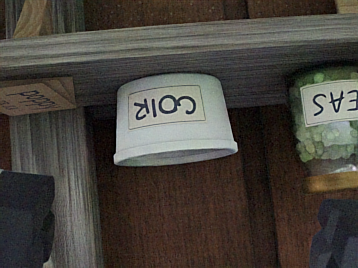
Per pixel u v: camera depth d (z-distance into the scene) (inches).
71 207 18.67
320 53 15.34
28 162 18.84
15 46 13.82
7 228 3.50
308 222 22.67
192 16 23.82
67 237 18.50
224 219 22.49
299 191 22.86
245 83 18.15
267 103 21.89
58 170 18.85
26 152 18.89
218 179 22.74
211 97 16.01
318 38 14.30
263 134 23.33
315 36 14.31
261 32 14.24
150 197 22.48
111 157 22.66
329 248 4.04
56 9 19.77
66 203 18.69
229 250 22.30
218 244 22.32
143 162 18.47
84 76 15.30
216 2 23.98
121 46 13.97
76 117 19.18
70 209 18.66
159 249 22.16
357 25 14.43
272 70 16.77
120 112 16.37
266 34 14.24
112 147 22.72
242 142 23.47
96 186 21.08
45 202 3.90
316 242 4.24
